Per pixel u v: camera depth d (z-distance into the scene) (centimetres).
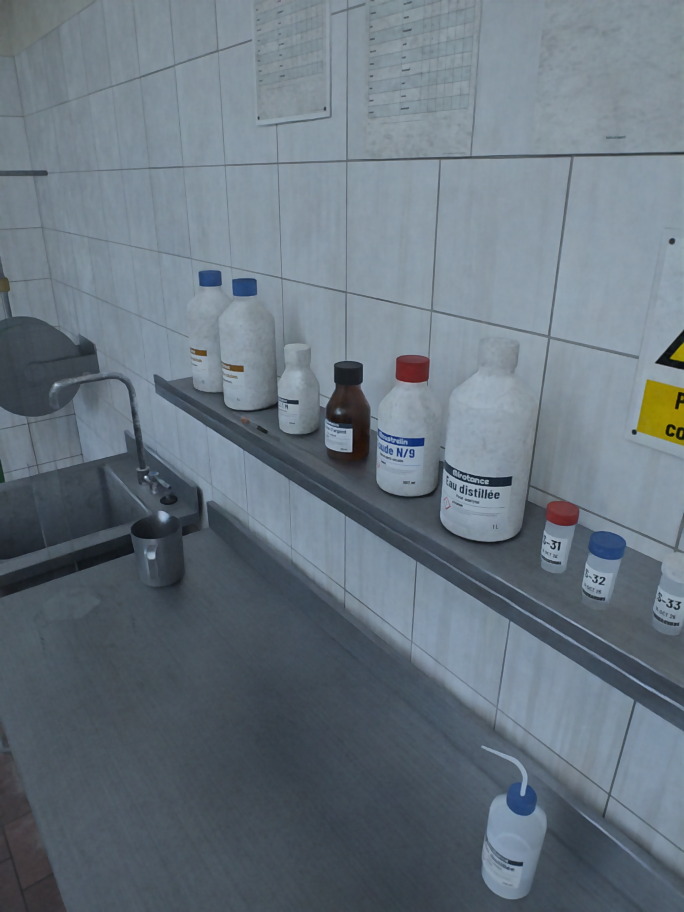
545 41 65.7
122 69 152.2
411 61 80.6
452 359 88.6
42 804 94.1
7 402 217.8
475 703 103.6
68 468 204.6
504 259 77.3
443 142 79.8
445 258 84.9
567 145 66.7
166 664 122.2
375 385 103.9
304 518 134.5
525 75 68.8
